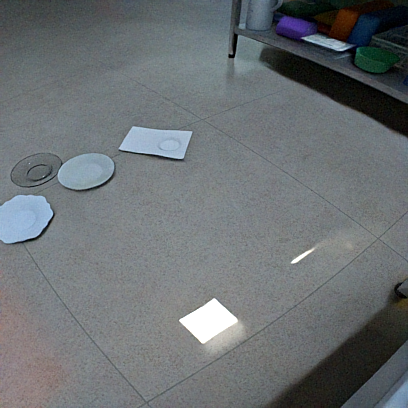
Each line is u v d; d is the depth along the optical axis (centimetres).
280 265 54.0
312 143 73.5
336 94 88.4
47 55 109.2
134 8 146.9
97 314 48.4
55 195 63.7
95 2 157.6
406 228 58.4
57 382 41.1
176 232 58.2
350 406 25.1
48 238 57.3
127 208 61.6
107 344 45.3
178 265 54.1
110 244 56.6
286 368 42.9
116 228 58.8
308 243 56.7
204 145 72.6
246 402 39.8
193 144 72.8
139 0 157.7
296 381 41.5
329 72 97.8
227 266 54.0
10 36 126.0
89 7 151.2
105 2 156.9
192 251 55.8
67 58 106.2
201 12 140.1
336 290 50.8
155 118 79.3
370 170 68.2
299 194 63.7
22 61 106.9
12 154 72.1
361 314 47.9
